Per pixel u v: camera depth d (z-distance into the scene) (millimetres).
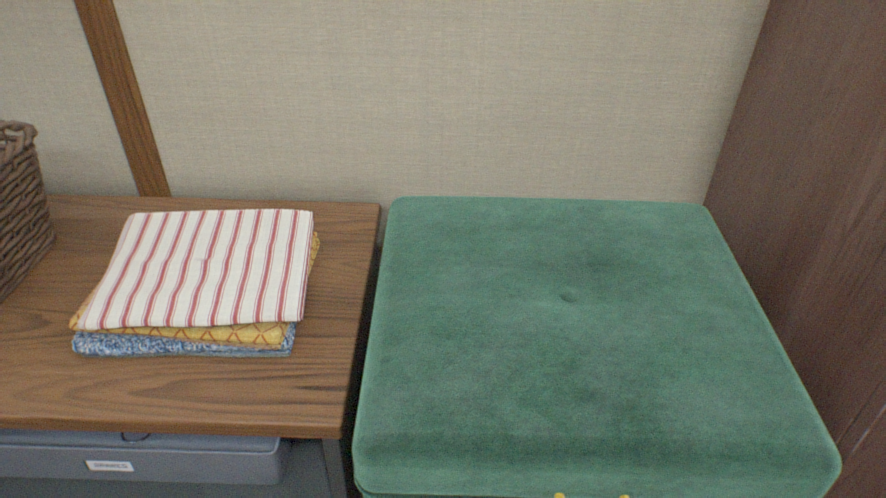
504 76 861
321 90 880
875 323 569
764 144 778
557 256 688
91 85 883
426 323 608
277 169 961
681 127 902
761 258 778
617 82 862
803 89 695
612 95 874
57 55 857
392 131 917
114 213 948
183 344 713
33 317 774
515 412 530
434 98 883
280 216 828
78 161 961
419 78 865
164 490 824
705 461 512
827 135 649
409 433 519
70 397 680
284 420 661
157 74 871
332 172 962
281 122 912
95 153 951
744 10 799
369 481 533
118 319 680
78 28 833
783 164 733
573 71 854
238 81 874
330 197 991
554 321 608
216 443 876
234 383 698
